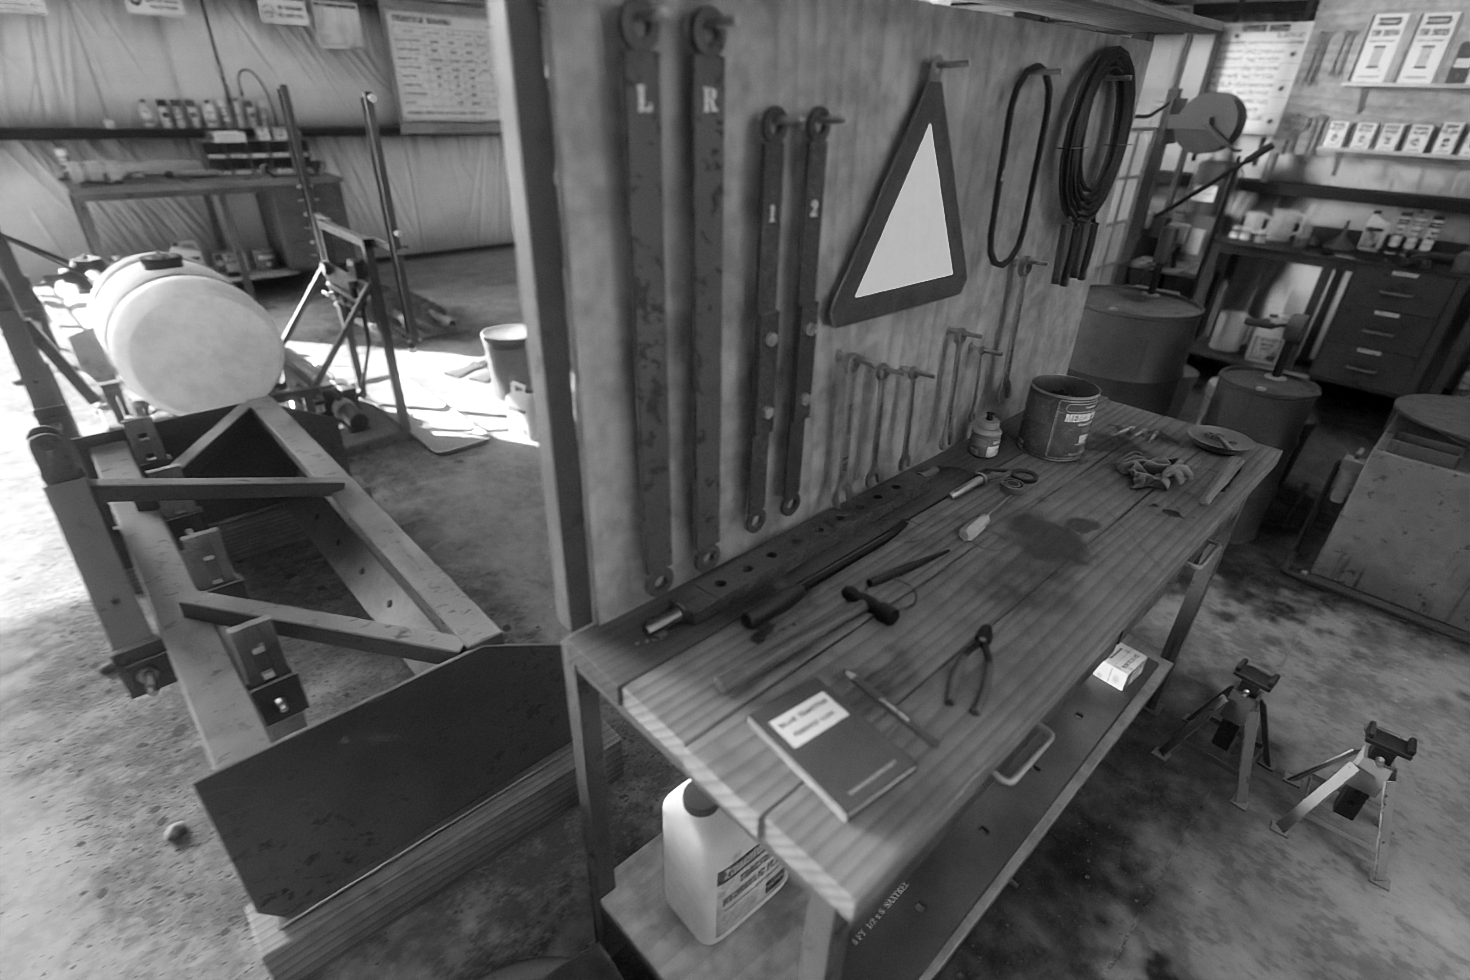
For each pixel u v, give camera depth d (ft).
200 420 8.478
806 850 2.697
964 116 4.280
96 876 5.529
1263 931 5.463
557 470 3.265
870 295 4.170
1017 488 5.149
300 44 20.210
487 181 25.125
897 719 3.276
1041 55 4.601
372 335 17.154
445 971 5.026
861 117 3.683
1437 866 5.984
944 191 4.291
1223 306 17.646
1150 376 10.377
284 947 4.718
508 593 8.737
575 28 2.530
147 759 6.475
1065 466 5.595
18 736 6.647
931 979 4.513
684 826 4.232
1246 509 10.043
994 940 5.337
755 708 3.308
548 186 2.738
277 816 4.517
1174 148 17.366
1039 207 5.329
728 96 3.077
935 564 4.368
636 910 4.783
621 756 6.382
